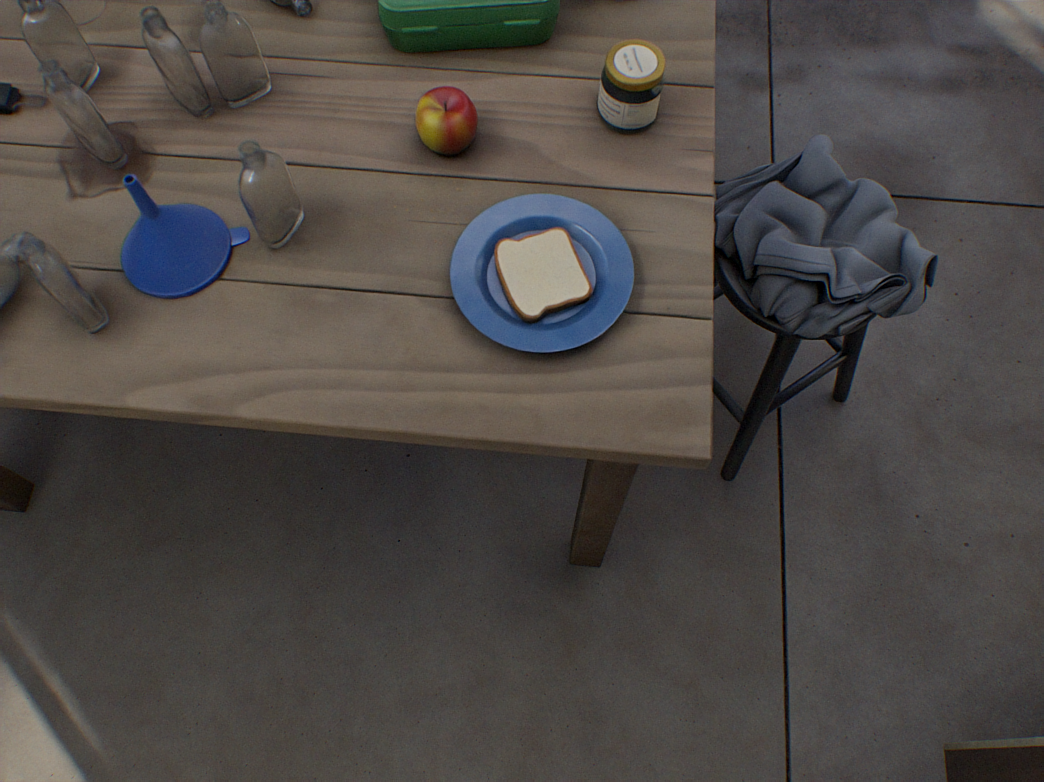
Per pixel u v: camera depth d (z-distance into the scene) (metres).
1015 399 1.651
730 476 1.573
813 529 1.553
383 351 0.878
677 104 1.003
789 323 1.163
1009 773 1.210
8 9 1.072
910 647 1.469
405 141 0.984
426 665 1.464
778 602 1.501
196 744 1.417
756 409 1.402
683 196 0.951
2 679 1.461
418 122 0.933
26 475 1.606
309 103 1.008
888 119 1.923
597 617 1.493
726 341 1.705
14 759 1.410
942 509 1.565
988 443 1.615
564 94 1.010
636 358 0.872
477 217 0.919
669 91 1.011
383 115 1.000
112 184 0.964
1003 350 1.692
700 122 0.992
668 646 1.473
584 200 0.950
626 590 1.511
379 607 1.503
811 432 1.627
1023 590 1.506
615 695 1.442
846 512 1.565
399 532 1.556
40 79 1.026
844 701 1.436
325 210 0.948
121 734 1.424
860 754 1.403
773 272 1.164
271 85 1.019
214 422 0.870
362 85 1.018
